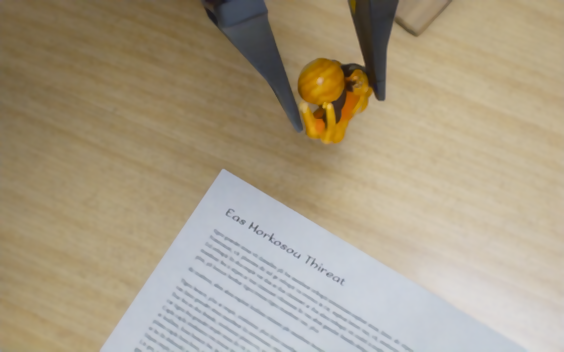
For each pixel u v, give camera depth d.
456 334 0.690
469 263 0.703
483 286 0.699
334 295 0.701
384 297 0.699
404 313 0.695
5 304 0.708
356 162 0.727
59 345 0.699
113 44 0.759
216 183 0.726
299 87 0.587
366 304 0.698
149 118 0.742
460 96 0.737
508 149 0.725
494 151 0.725
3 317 0.706
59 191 0.729
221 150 0.733
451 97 0.737
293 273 0.706
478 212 0.713
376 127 0.733
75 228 0.721
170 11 0.765
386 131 0.732
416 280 0.702
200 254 0.712
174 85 0.748
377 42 0.567
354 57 0.749
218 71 0.750
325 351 0.690
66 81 0.753
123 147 0.737
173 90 0.747
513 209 0.713
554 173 0.719
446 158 0.725
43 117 0.745
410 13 0.748
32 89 0.752
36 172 0.734
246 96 0.744
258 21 0.514
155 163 0.732
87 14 0.767
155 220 0.721
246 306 0.701
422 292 0.699
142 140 0.737
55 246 0.718
